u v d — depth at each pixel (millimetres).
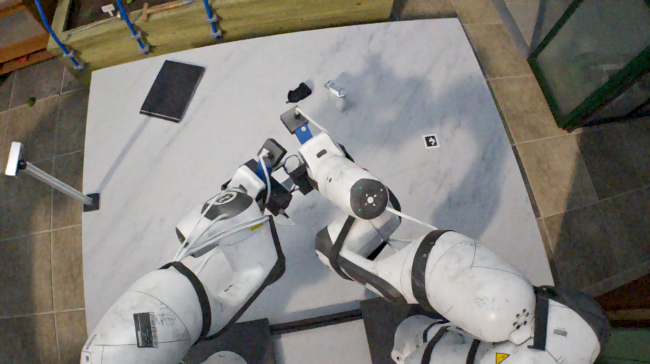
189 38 1827
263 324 1012
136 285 416
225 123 1250
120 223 1123
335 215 1160
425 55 1376
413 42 1395
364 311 1034
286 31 1956
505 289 377
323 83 1315
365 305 1039
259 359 979
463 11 2433
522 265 1125
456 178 1215
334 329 1048
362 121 1270
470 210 1180
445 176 1216
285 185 819
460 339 668
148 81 1299
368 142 1245
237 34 1891
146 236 1114
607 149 2125
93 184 1161
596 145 2130
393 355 986
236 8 1711
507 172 1230
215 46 1357
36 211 1856
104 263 1078
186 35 1800
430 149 1246
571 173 2055
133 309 376
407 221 1162
